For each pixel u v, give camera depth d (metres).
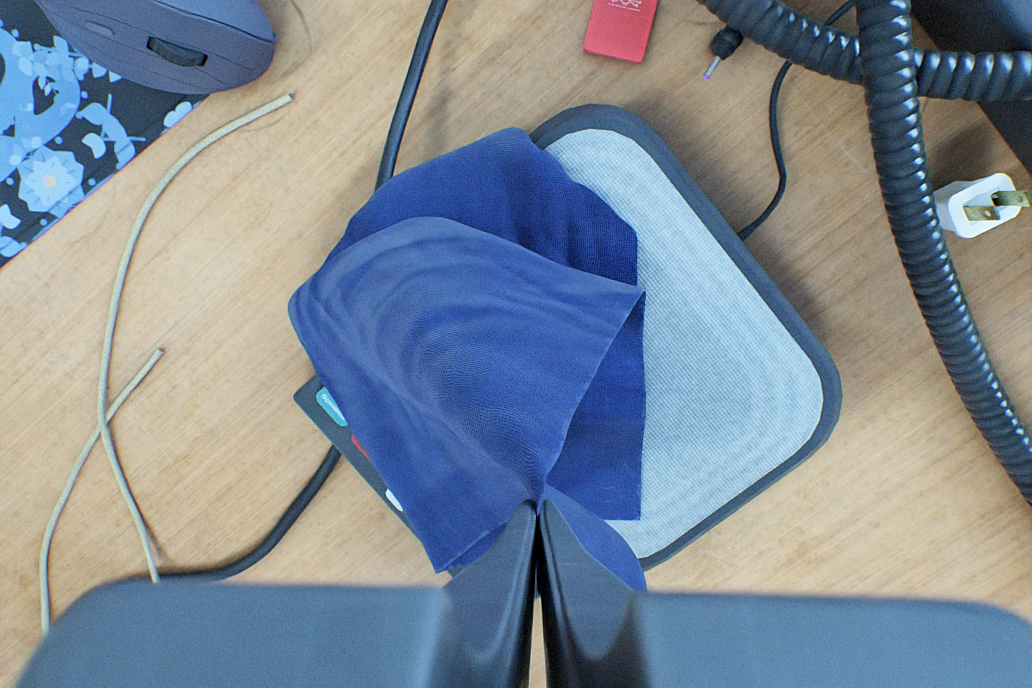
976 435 0.317
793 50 0.258
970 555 0.329
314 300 0.262
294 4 0.300
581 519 0.176
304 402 0.317
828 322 0.311
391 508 0.326
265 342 0.332
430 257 0.225
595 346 0.201
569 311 0.217
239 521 0.353
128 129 0.315
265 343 0.332
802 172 0.299
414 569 0.351
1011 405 0.299
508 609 0.080
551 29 0.295
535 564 0.134
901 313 0.308
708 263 0.267
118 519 0.357
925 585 0.333
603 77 0.297
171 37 0.260
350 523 0.348
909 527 0.328
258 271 0.326
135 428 0.346
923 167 0.250
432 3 0.283
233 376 0.337
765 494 0.330
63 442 0.351
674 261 0.265
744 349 0.270
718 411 0.274
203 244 0.325
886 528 0.329
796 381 0.273
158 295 0.331
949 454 0.320
